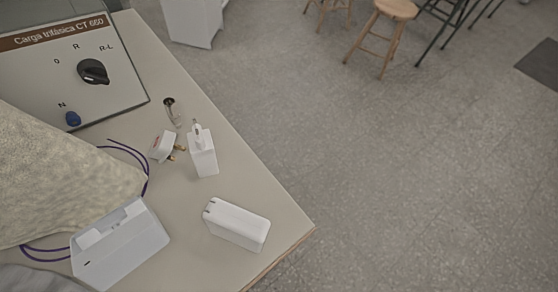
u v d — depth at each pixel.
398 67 1.989
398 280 1.130
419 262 1.182
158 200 0.365
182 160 0.404
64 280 0.293
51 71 0.324
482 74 2.054
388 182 1.403
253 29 2.069
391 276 1.136
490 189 1.448
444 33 2.347
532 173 1.544
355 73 1.894
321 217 1.253
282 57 1.909
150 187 0.374
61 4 0.305
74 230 0.326
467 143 1.624
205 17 1.661
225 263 0.329
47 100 0.347
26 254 0.309
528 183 1.499
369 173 1.423
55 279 0.295
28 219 0.266
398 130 1.624
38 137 0.233
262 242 0.277
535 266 1.229
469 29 2.436
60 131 0.265
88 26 0.313
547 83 2.073
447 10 2.606
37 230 0.289
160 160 0.383
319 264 1.132
